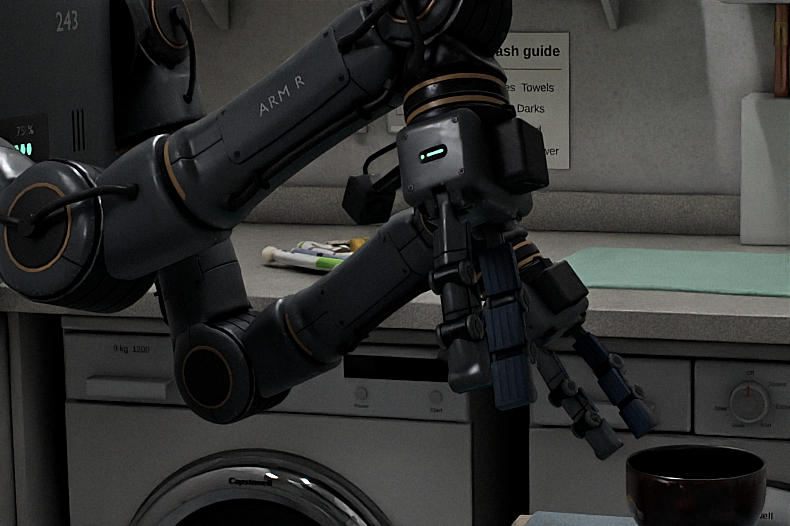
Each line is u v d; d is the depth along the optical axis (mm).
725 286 2812
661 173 3306
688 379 2766
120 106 1984
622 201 3313
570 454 2833
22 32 1773
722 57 3250
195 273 1997
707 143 3278
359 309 1906
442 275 1214
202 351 1991
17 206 1424
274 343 1956
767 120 3139
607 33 3296
